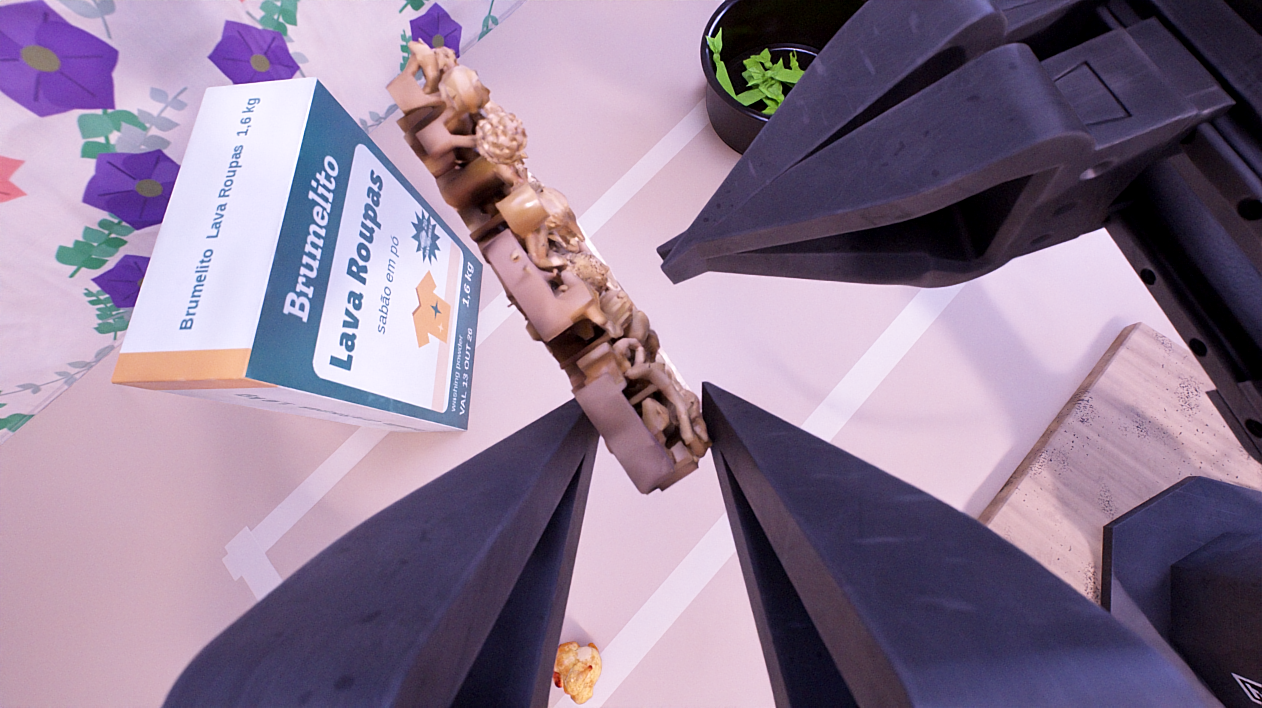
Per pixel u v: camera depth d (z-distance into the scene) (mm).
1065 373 415
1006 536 368
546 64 586
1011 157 68
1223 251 78
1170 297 82
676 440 96
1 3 327
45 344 480
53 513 479
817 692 62
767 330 455
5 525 481
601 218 512
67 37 359
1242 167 64
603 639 392
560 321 74
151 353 228
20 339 462
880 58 83
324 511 450
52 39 354
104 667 429
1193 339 81
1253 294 75
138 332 233
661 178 519
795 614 69
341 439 469
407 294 360
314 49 483
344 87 528
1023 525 369
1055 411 406
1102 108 69
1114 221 89
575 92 568
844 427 421
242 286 234
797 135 93
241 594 435
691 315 468
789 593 71
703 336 460
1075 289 435
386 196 337
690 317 468
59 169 403
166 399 504
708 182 511
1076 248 446
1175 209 83
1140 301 426
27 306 449
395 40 535
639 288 483
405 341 355
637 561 407
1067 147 67
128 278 495
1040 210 83
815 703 61
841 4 489
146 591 446
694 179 514
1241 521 347
